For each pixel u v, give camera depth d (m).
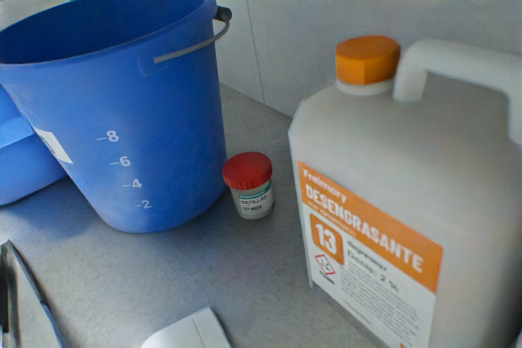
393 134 0.276
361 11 0.594
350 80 0.317
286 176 0.644
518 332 0.375
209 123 0.548
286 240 0.541
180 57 0.460
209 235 0.571
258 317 0.458
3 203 0.704
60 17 0.609
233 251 0.541
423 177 0.253
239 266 0.520
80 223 0.638
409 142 0.267
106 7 0.632
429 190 0.250
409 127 0.276
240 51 0.922
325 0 0.641
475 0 0.457
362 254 0.336
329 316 0.445
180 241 0.572
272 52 0.823
